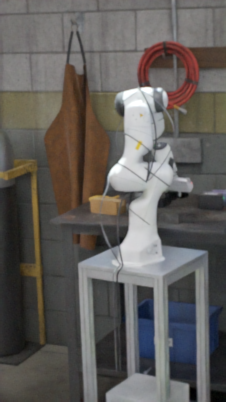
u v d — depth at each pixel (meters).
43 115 4.947
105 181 4.882
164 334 3.647
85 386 3.908
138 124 3.738
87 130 4.757
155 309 3.639
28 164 4.941
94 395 3.922
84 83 4.753
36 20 4.844
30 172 5.054
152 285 3.626
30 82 4.938
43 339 5.202
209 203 4.305
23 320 5.279
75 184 4.837
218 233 3.912
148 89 3.842
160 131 3.995
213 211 4.282
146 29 4.613
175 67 4.568
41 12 4.827
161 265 3.723
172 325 4.328
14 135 5.045
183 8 4.517
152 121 3.955
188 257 3.823
